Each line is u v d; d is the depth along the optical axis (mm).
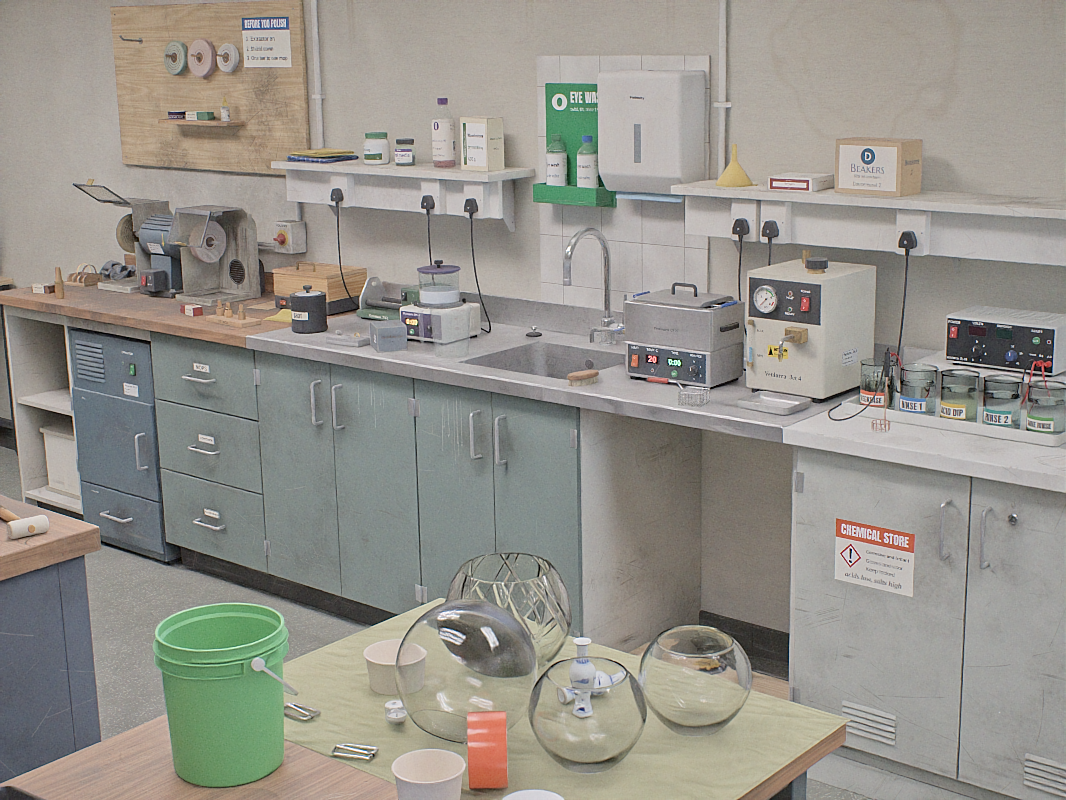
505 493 4334
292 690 2091
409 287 4972
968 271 3958
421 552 4601
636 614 4451
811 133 4172
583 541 4208
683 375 4073
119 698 4421
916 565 3542
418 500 4576
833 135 4131
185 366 5172
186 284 5587
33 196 6616
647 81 4310
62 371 6076
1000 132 3835
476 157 4760
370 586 4779
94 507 5689
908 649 3597
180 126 5855
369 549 4749
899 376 4120
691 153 4328
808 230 4042
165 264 5635
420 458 4528
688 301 4042
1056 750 3406
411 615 2659
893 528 3562
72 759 2161
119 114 6084
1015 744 3467
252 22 5485
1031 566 3362
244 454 5057
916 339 4087
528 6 4708
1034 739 3435
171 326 5130
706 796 2019
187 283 5590
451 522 4495
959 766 3569
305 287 4916
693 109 4307
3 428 7100
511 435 4277
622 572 4369
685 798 2015
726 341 4065
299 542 4961
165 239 5573
